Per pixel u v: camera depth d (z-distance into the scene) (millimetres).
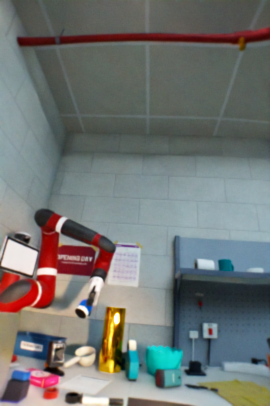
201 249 1565
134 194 1799
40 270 1231
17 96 1298
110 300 1472
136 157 1954
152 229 1663
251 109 1696
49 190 1816
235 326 1344
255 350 1273
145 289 1488
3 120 1195
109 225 1698
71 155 2004
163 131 2011
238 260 1517
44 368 944
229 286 1450
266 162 1854
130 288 1497
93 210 1760
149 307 1440
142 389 807
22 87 1337
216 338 1324
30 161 1514
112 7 1174
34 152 1558
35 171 1587
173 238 1625
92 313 1445
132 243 1627
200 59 1391
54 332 1407
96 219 1725
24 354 1100
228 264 1342
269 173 1807
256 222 1638
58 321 1435
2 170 1229
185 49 1343
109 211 1748
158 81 1579
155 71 1510
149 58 1427
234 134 1961
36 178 1606
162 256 1574
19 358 1048
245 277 1223
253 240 1582
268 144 1933
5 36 1153
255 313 1365
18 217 1411
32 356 1097
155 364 1044
